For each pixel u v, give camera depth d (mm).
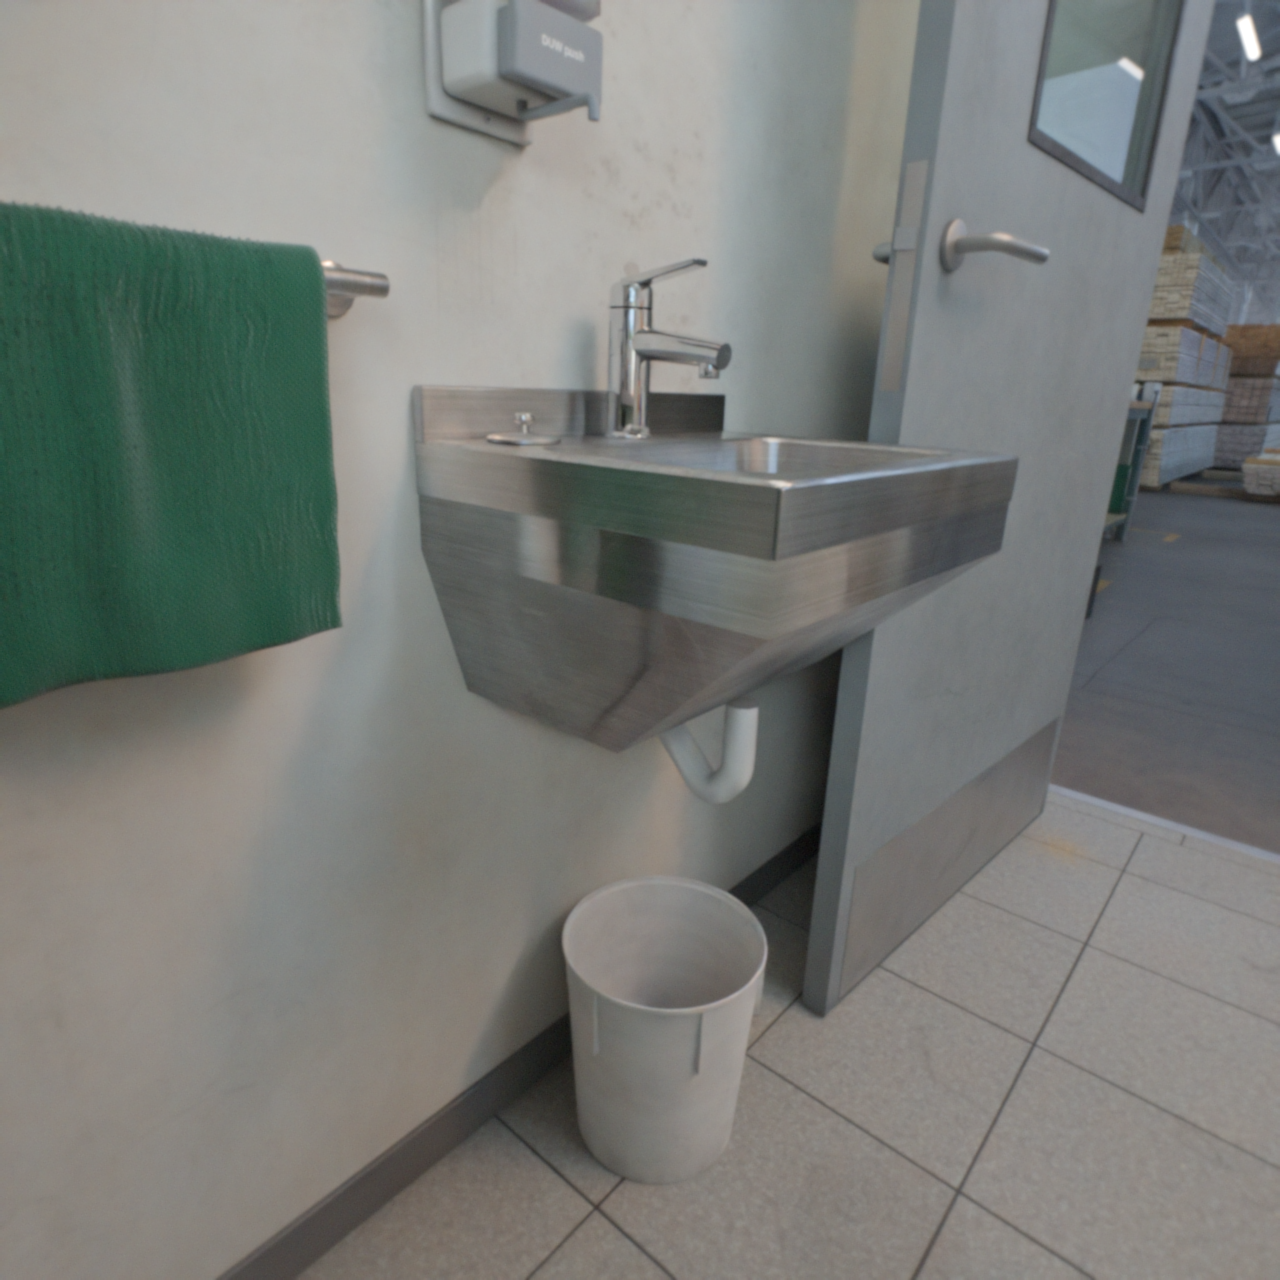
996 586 1262
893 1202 922
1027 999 1242
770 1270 846
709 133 915
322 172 605
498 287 746
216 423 513
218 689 633
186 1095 690
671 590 556
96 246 446
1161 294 8032
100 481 469
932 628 1126
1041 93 971
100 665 496
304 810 715
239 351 513
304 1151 801
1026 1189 943
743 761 824
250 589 554
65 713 556
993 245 874
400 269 669
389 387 685
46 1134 609
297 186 594
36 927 572
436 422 711
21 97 468
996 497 787
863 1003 1222
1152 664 2865
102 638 492
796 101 1023
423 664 778
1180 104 1334
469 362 740
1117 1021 1205
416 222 670
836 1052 1129
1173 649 3050
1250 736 2268
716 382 1028
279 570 565
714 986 1056
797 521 502
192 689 617
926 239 870
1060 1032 1180
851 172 1157
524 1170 944
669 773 1148
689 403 972
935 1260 862
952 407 1008
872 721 1060
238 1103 731
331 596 603
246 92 555
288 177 587
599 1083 908
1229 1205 933
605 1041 877
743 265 1016
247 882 688
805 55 1016
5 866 549
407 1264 839
